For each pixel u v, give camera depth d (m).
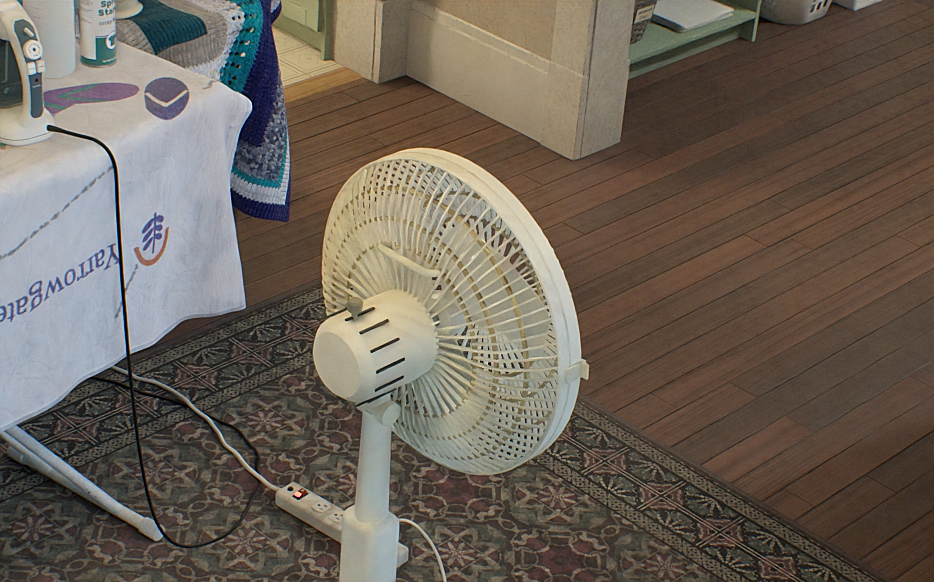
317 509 3.937
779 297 4.872
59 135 3.366
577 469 4.181
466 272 2.551
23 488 3.983
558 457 4.213
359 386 2.561
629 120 5.666
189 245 3.633
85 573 3.773
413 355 2.591
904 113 5.847
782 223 5.202
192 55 4.154
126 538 3.872
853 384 4.558
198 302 3.706
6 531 3.862
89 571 3.778
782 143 5.612
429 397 2.670
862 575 3.945
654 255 5.005
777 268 4.995
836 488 4.203
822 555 3.991
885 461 4.303
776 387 4.523
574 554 3.934
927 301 4.910
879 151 5.616
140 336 3.603
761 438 4.342
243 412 4.269
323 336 2.580
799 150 5.582
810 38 6.279
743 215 5.224
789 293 4.892
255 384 4.364
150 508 3.745
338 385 2.591
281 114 4.415
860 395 4.520
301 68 5.800
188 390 4.324
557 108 5.397
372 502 2.736
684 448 4.288
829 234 5.170
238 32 4.243
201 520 3.938
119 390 4.305
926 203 5.362
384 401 2.663
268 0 4.323
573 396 2.599
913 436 4.393
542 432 2.710
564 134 5.410
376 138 5.449
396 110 5.609
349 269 2.706
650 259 4.986
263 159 4.424
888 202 5.351
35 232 3.271
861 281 4.970
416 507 4.027
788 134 5.665
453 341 2.700
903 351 4.698
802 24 6.371
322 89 5.686
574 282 4.860
